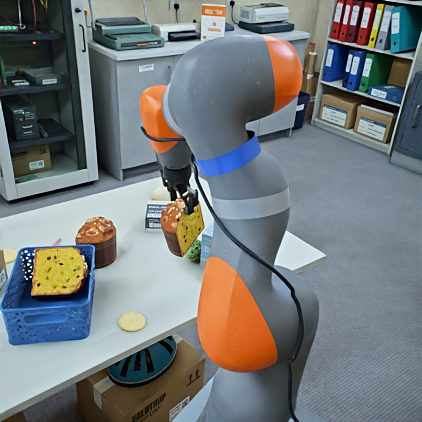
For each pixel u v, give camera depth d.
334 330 2.487
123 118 3.514
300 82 0.831
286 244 1.751
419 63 4.129
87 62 3.230
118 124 3.533
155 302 1.448
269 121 4.442
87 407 1.928
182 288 1.509
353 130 4.766
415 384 2.238
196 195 1.322
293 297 0.871
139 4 3.895
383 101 4.376
